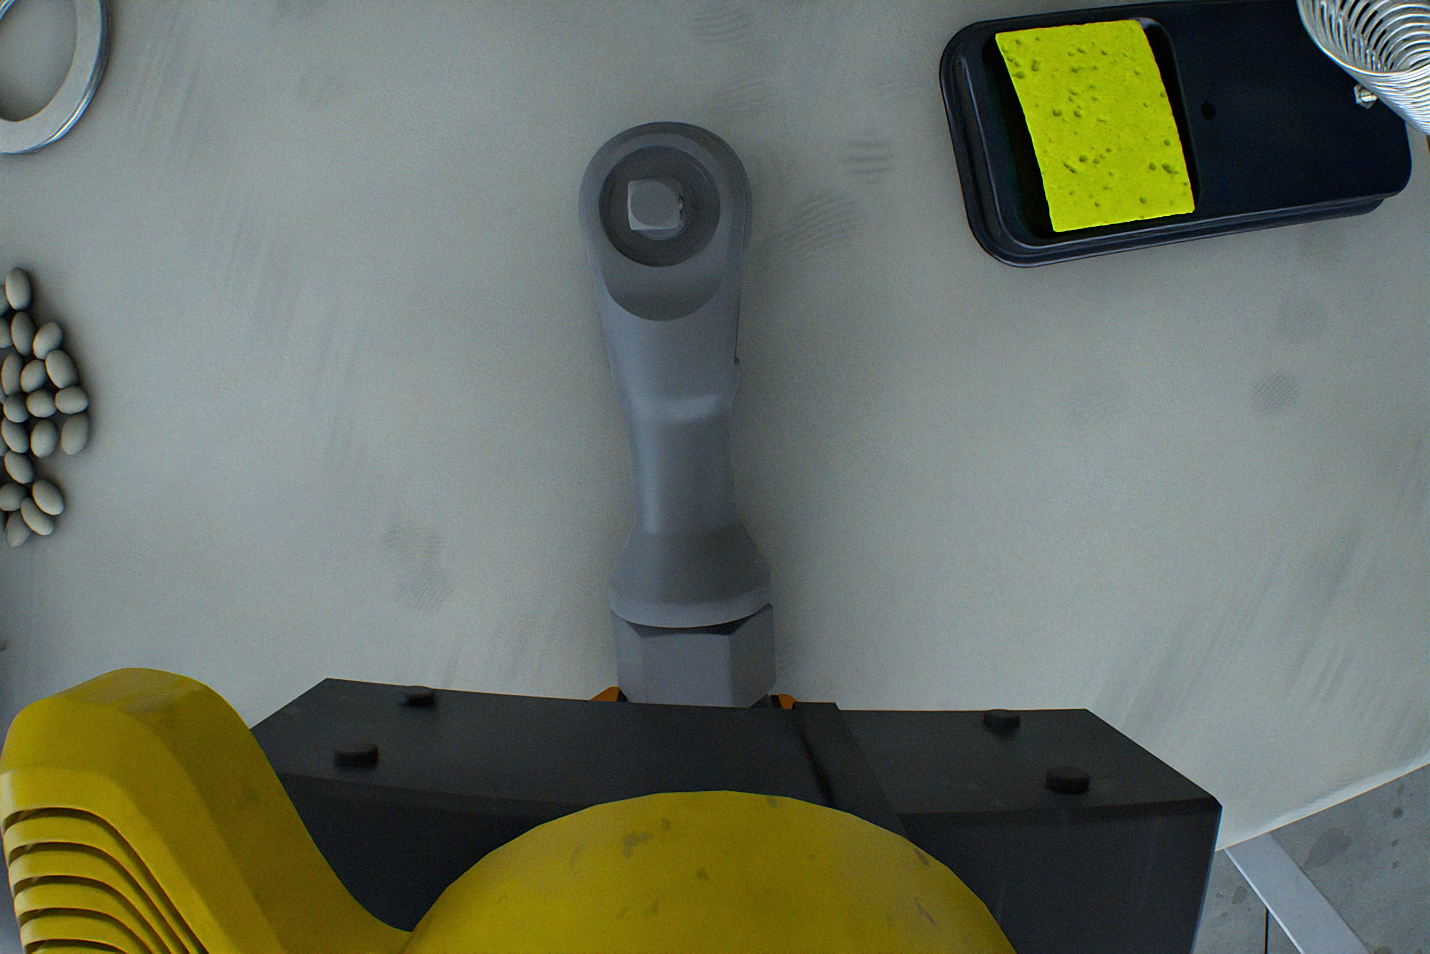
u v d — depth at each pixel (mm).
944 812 110
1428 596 253
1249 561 252
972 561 255
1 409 256
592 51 234
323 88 237
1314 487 248
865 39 232
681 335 208
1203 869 109
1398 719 260
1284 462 247
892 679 261
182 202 243
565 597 260
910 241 240
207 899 72
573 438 252
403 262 245
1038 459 249
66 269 247
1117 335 243
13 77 237
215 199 243
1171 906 109
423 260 245
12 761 71
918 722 149
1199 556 253
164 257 246
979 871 108
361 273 246
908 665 260
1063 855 109
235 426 254
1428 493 247
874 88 234
